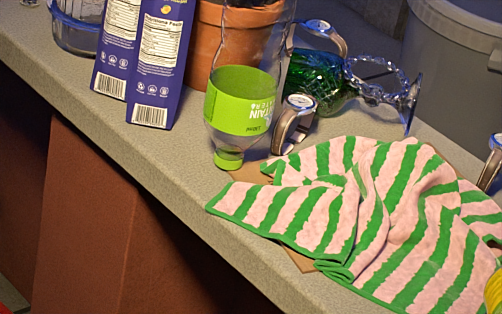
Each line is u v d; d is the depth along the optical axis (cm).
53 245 138.9
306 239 106.6
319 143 119.1
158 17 114.7
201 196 112.0
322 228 107.2
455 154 126.5
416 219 109.0
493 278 100.2
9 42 131.6
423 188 110.9
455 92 219.0
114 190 126.1
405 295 104.3
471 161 125.9
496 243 112.3
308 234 106.8
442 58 218.0
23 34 132.3
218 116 111.0
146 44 116.1
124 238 126.8
